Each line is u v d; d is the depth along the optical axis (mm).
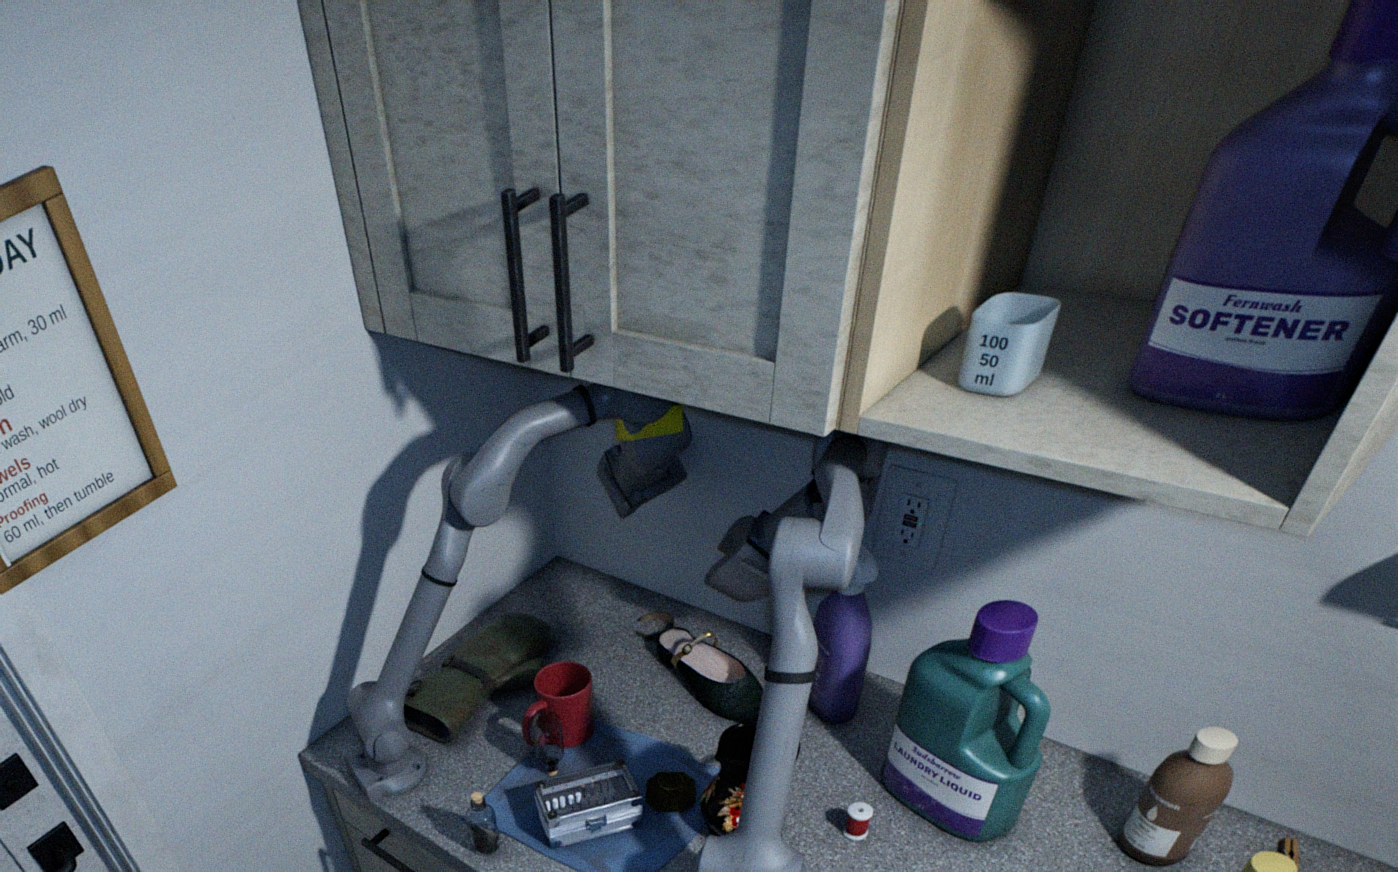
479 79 935
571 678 1442
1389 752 1015
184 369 1133
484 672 1516
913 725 1177
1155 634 1109
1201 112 808
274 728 1506
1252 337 736
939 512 1196
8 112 902
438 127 1002
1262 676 1056
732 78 775
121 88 954
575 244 963
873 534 1285
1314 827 1115
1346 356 716
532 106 904
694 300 917
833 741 1355
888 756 1254
